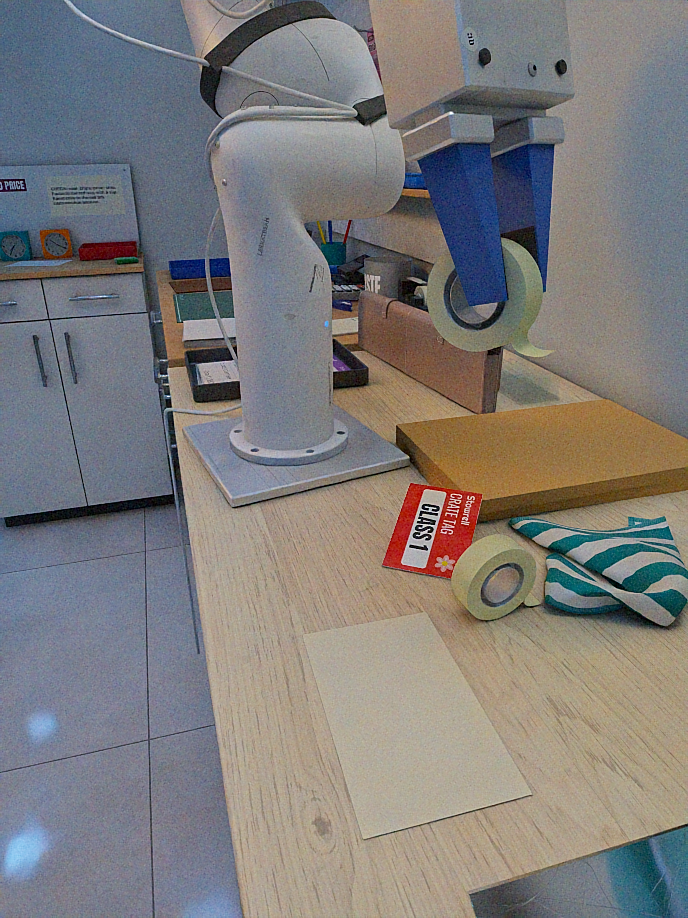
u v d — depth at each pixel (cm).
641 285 72.5
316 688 36.1
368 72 55.6
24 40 194.1
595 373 82.5
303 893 25.7
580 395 81.8
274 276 54.2
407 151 27.4
